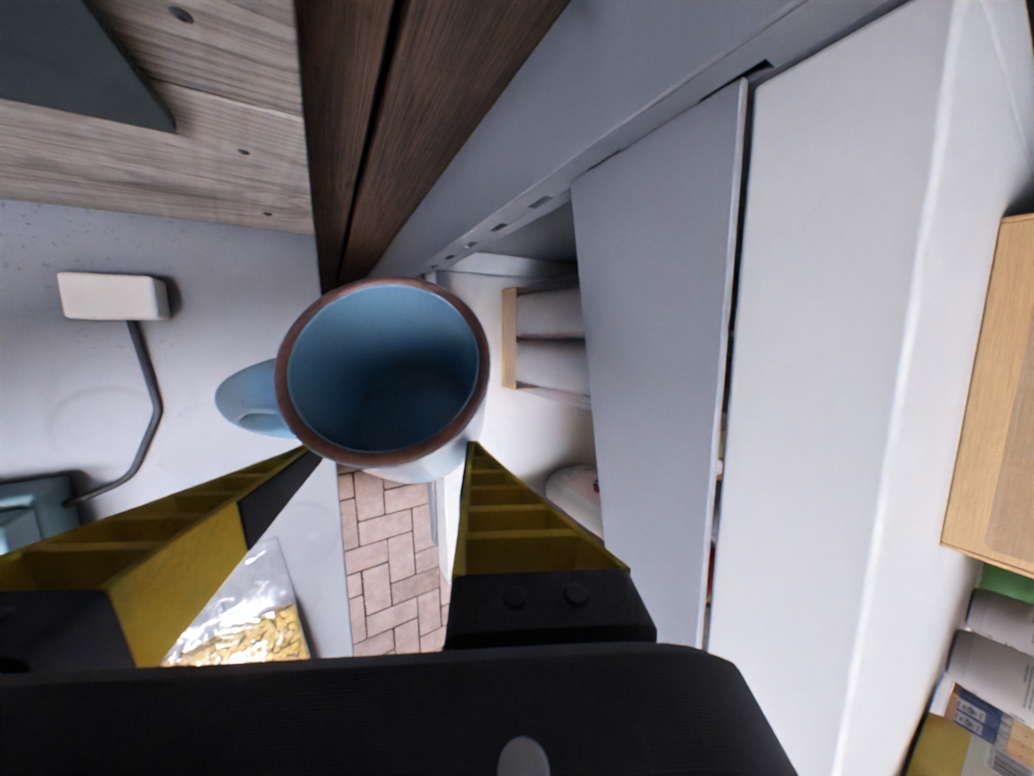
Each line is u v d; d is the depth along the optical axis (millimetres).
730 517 109
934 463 104
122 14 114
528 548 81
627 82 109
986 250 107
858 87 76
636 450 134
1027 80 110
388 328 171
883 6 72
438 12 139
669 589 126
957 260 85
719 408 106
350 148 241
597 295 146
